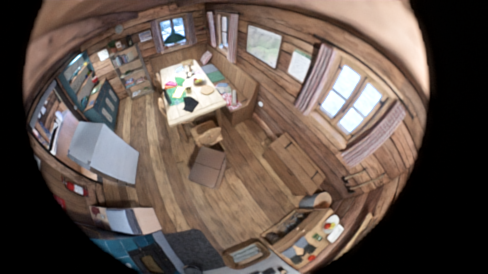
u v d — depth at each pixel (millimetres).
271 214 965
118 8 613
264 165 1619
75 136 677
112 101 2208
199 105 1650
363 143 439
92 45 1524
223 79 2586
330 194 779
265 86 1700
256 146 1897
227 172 1563
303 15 805
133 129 2042
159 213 904
